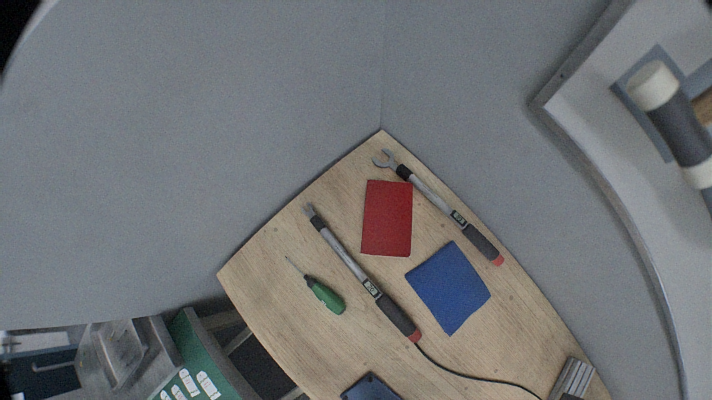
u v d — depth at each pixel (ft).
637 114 0.264
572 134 0.511
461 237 1.468
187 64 0.402
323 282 1.393
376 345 1.286
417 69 0.941
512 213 1.178
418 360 1.254
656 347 0.452
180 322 1.273
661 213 0.314
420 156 1.624
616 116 0.330
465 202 1.571
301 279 1.396
